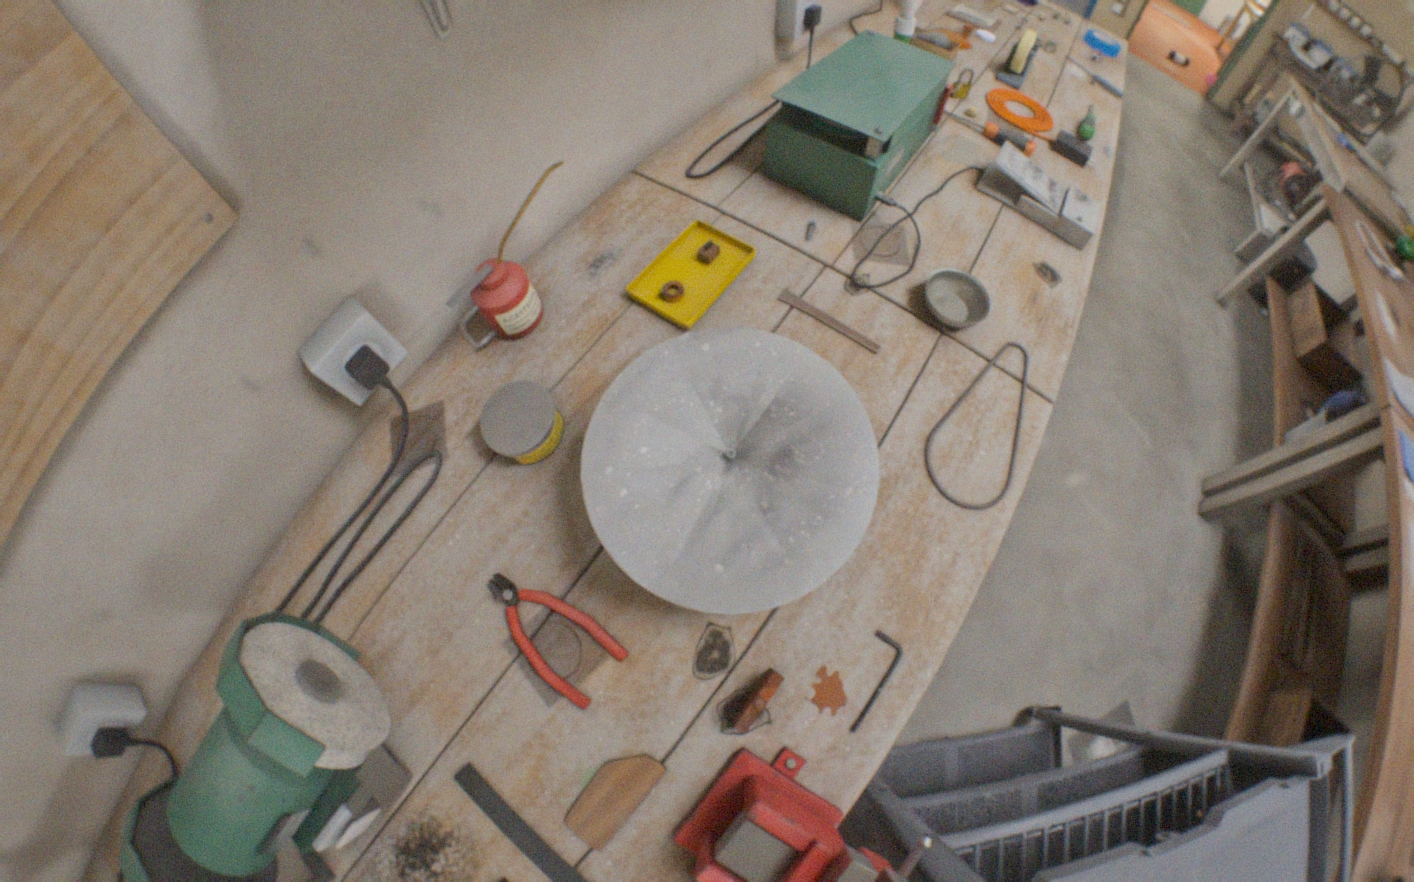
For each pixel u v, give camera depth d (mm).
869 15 954
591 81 524
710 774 373
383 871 316
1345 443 739
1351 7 1247
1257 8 2648
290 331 377
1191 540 1254
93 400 221
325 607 425
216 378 324
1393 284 777
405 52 323
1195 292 1712
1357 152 1059
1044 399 524
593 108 556
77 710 225
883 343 552
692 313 571
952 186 671
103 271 190
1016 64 791
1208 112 2567
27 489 173
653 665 416
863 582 442
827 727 388
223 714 240
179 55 175
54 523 207
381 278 444
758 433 394
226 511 384
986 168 694
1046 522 1321
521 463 495
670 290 586
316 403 444
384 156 370
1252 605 1128
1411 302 748
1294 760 331
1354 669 713
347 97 305
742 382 413
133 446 266
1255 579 1165
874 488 372
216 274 285
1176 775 452
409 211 430
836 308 573
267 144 270
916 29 874
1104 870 324
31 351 156
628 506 371
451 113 402
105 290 196
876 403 520
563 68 478
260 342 352
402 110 357
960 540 454
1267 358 1557
